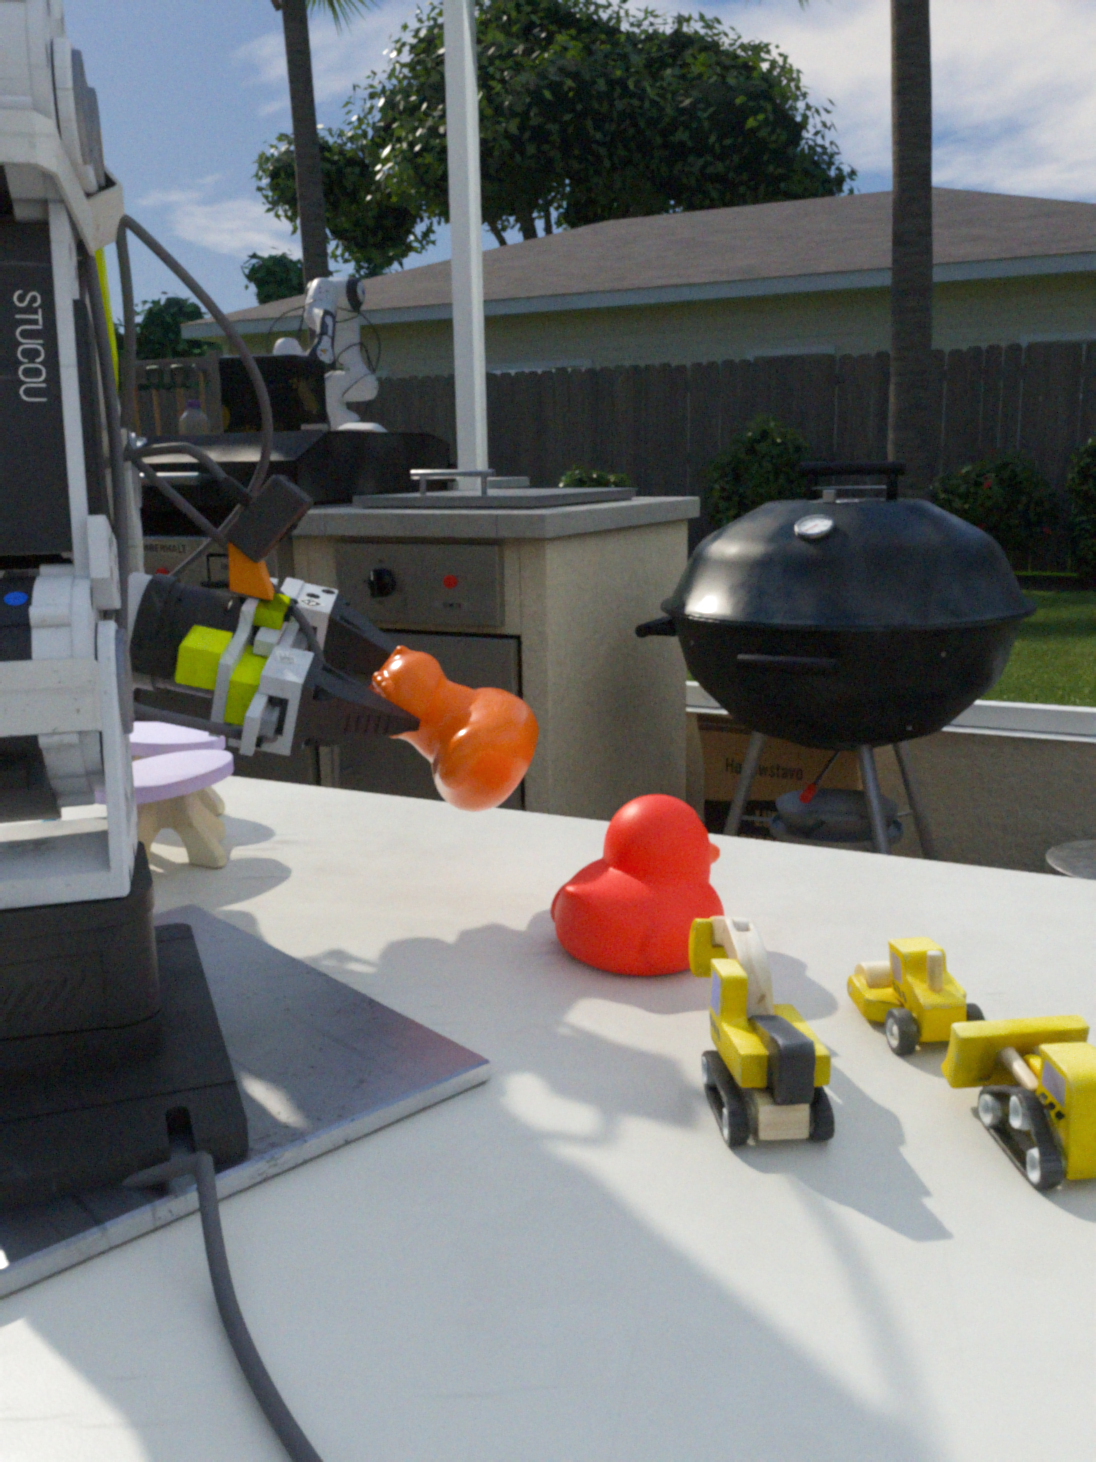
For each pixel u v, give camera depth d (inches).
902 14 327.33
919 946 20.30
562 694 79.32
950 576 70.28
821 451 414.22
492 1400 12.60
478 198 105.77
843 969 23.00
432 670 26.16
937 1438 12.01
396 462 94.69
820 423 412.54
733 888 27.42
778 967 23.14
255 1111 17.56
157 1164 15.95
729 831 85.93
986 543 73.57
